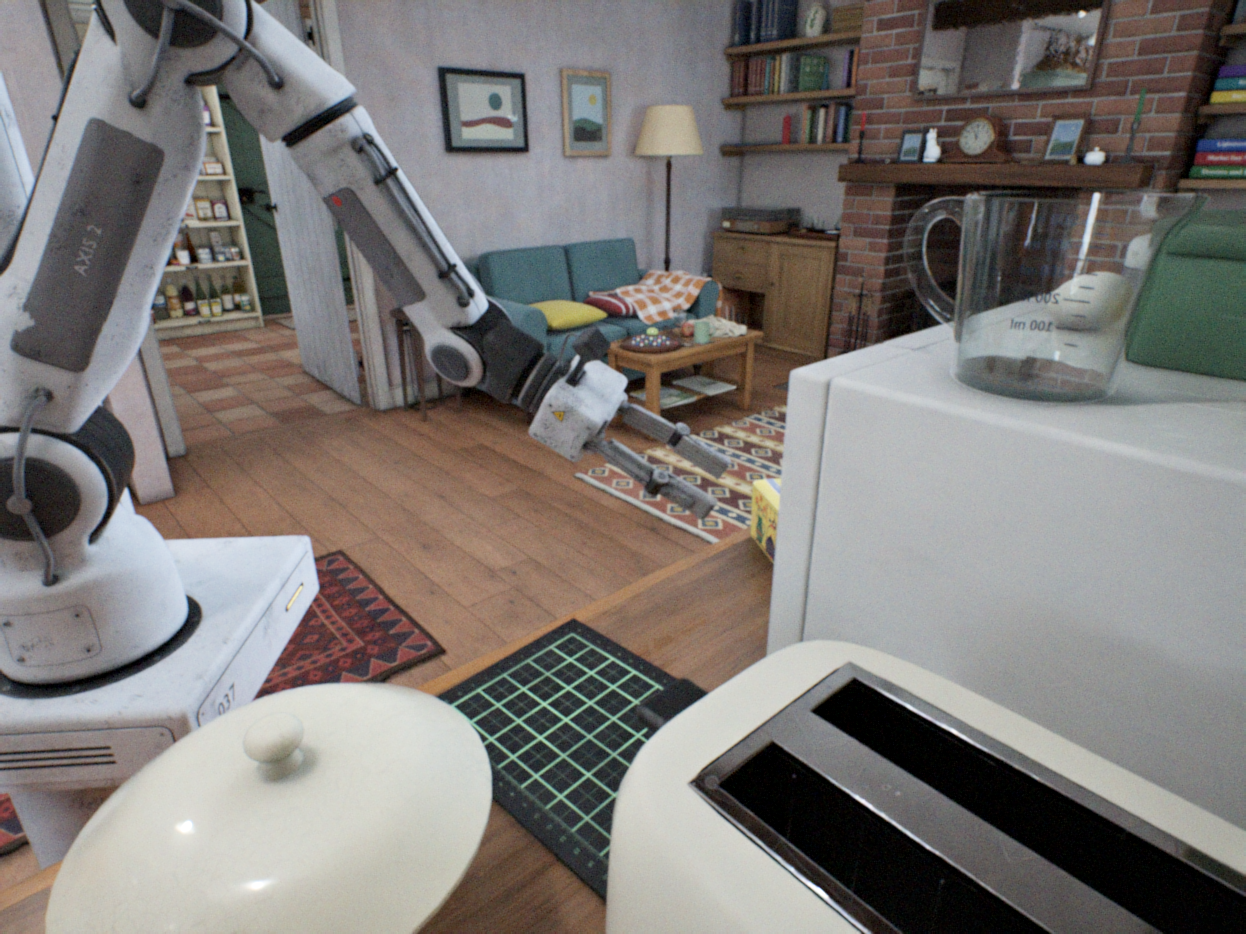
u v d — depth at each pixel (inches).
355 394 162.51
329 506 117.12
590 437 27.93
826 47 185.40
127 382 111.93
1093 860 10.14
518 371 28.08
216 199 231.01
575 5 164.71
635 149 187.05
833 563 19.50
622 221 190.88
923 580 17.59
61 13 109.80
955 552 16.78
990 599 16.44
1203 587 13.32
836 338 184.55
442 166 154.92
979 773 11.13
